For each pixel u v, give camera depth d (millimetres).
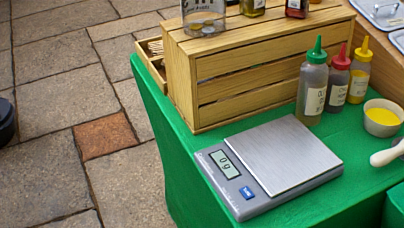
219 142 882
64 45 2833
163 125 1010
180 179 1074
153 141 1993
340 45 945
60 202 1694
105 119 2140
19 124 2131
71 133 2059
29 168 1861
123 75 2475
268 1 962
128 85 2386
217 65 818
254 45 829
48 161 1897
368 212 793
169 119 950
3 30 3127
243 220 700
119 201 1698
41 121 2145
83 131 2068
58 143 1999
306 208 731
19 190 1749
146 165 1864
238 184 746
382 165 768
